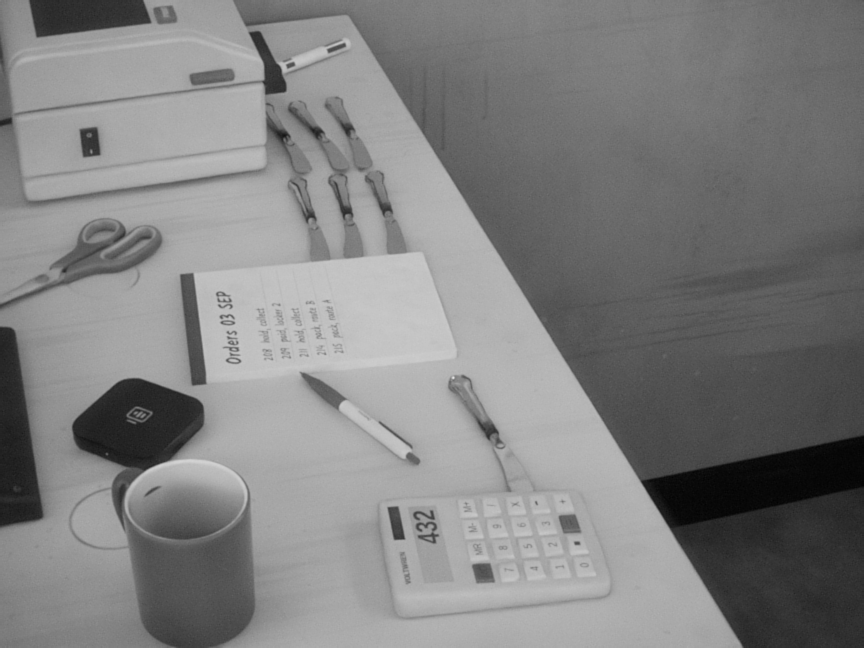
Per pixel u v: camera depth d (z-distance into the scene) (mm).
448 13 1888
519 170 2039
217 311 1309
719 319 2279
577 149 2048
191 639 998
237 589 994
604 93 2014
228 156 1491
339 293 1333
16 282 1356
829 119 2142
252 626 1027
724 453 2430
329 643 1016
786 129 2130
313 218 1433
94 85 1411
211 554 962
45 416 1204
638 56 1999
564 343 2217
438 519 1088
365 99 1647
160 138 1459
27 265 1378
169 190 1488
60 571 1065
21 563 1070
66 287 1351
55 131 1423
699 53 2023
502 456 1166
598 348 2240
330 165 1530
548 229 2103
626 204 2119
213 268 1378
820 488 2538
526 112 1995
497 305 1336
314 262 1372
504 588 1036
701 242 2192
